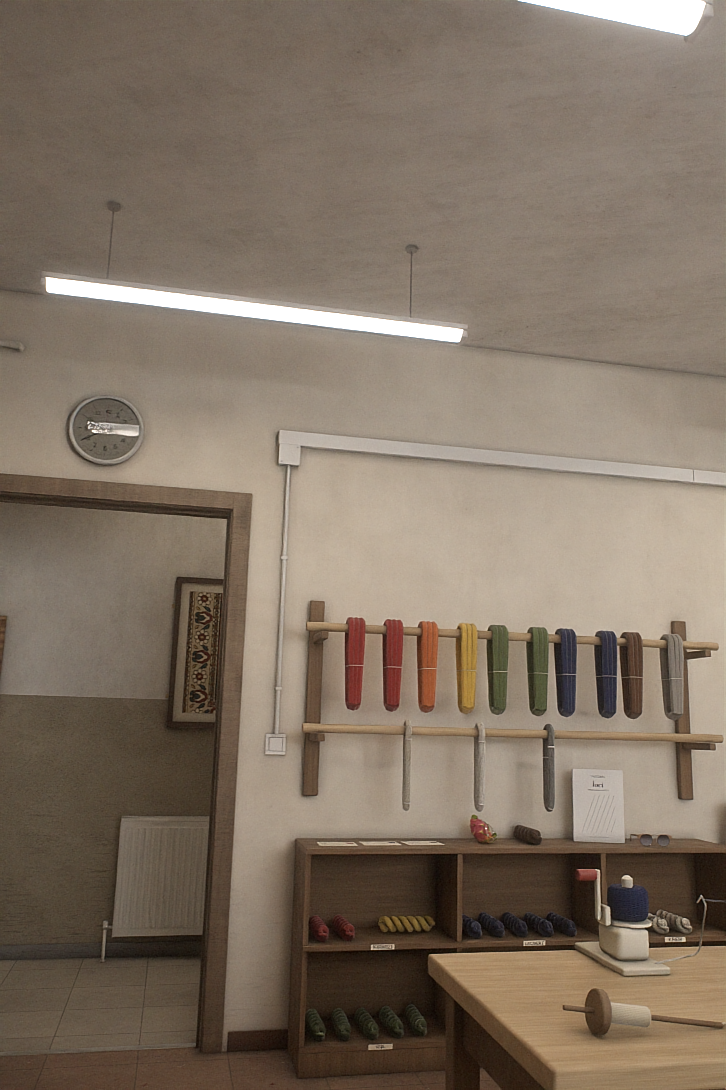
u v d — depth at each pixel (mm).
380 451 3889
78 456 3640
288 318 3119
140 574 5027
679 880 3845
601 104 2510
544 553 4011
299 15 2224
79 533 4996
